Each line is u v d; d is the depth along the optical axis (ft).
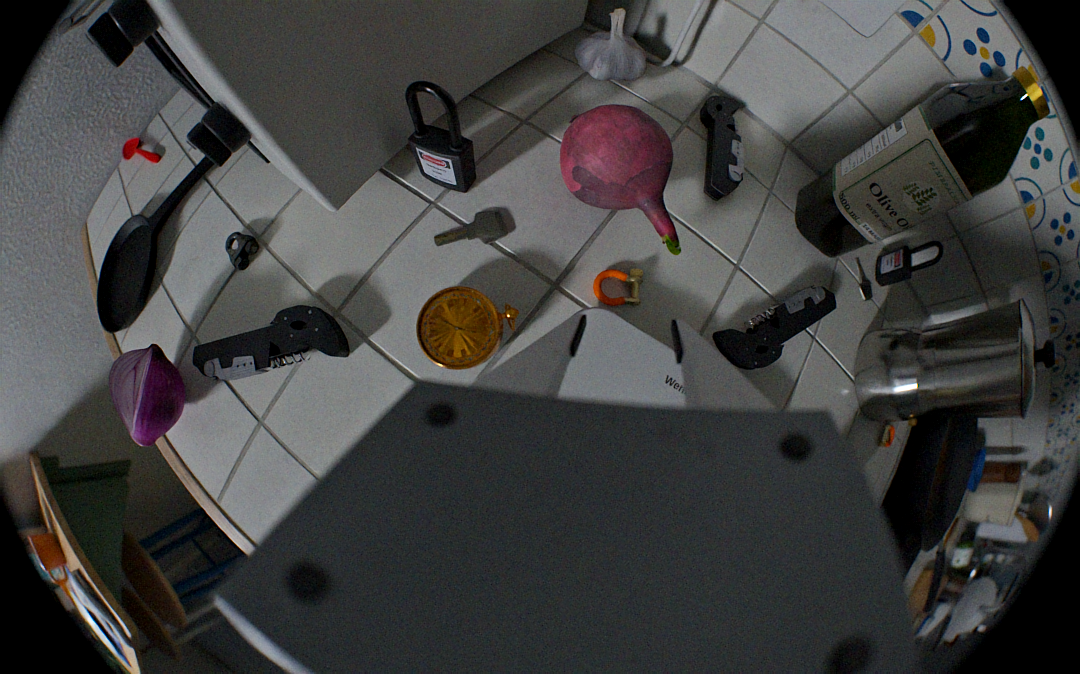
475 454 0.178
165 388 0.451
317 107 0.399
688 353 0.379
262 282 0.643
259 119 0.323
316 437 0.594
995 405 0.249
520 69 0.824
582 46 0.743
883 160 0.459
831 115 0.668
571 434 0.191
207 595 2.262
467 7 0.462
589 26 0.867
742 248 0.770
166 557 1.818
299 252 0.665
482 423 0.203
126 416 0.389
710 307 0.729
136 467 1.367
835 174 0.645
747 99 0.844
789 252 0.789
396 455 0.175
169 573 1.402
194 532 1.989
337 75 0.383
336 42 0.330
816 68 0.578
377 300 0.663
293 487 0.563
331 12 0.278
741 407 0.267
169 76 0.643
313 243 0.672
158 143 0.682
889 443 0.697
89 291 0.742
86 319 0.757
